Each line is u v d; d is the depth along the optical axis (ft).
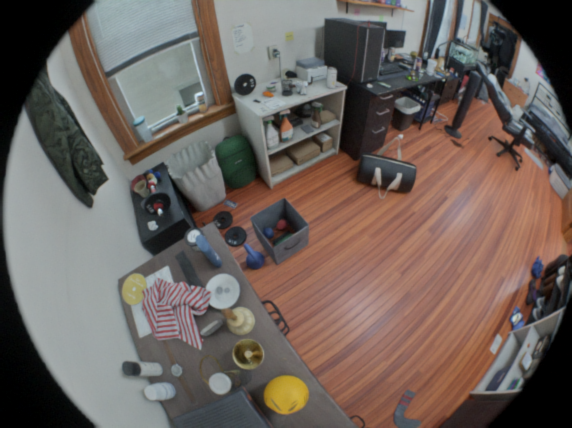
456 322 3.904
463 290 4.301
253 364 1.591
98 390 0.885
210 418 1.264
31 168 1.146
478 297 4.130
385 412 3.040
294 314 4.388
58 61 1.695
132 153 4.374
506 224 5.185
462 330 3.767
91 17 1.727
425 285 4.507
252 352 1.688
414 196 5.950
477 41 9.312
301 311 4.418
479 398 2.496
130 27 2.544
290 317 4.355
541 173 6.540
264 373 1.674
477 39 9.186
